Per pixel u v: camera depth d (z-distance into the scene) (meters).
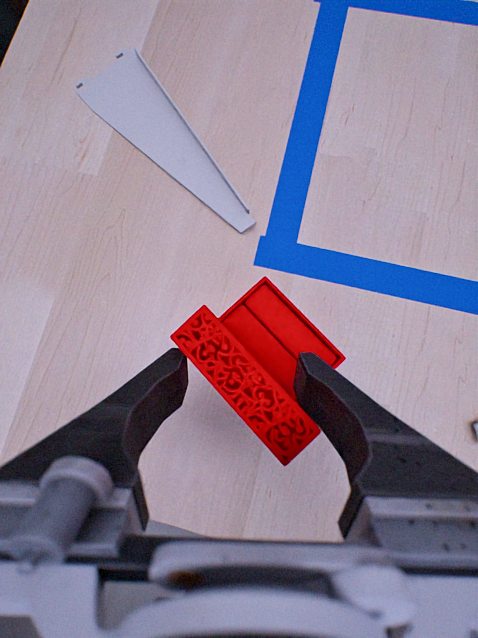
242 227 0.206
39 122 0.235
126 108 0.227
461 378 0.193
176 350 0.134
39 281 0.214
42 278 0.214
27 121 0.235
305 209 0.215
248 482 0.188
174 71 0.238
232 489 0.187
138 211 0.220
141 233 0.217
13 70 0.244
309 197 0.217
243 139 0.226
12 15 0.826
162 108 0.223
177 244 0.214
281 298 0.191
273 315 0.182
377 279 0.205
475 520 0.064
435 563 0.059
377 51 0.234
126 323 0.207
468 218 0.210
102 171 0.226
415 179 0.216
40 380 0.202
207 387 0.198
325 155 0.221
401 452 0.079
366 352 0.198
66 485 0.057
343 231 0.212
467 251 0.206
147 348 0.203
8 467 0.070
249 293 0.186
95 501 0.063
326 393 0.111
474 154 0.217
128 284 0.211
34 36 0.248
